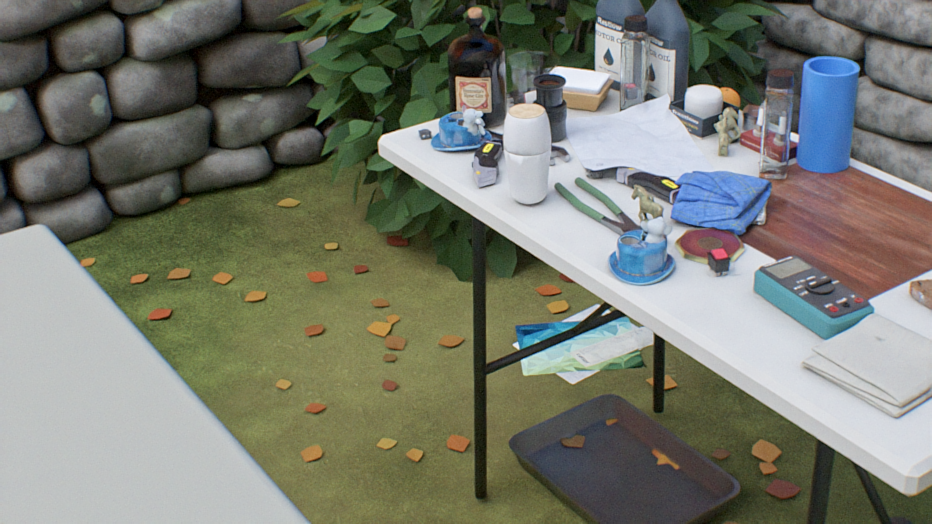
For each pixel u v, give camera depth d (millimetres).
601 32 2555
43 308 1750
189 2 3629
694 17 3516
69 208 3606
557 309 3263
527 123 2065
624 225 2052
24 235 1936
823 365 1695
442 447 2790
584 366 3049
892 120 3726
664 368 2817
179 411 1538
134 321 3263
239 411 2919
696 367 3040
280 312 3289
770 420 2854
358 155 3332
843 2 3769
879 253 1979
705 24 3465
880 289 1886
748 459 2736
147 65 3628
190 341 3177
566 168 2269
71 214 3606
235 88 3894
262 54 3810
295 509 1385
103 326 1708
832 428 1616
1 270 1844
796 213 2099
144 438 1493
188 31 3625
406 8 3404
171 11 3606
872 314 1775
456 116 2380
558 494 2617
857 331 1754
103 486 1418
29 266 1853
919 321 1812
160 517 1372
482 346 2466
